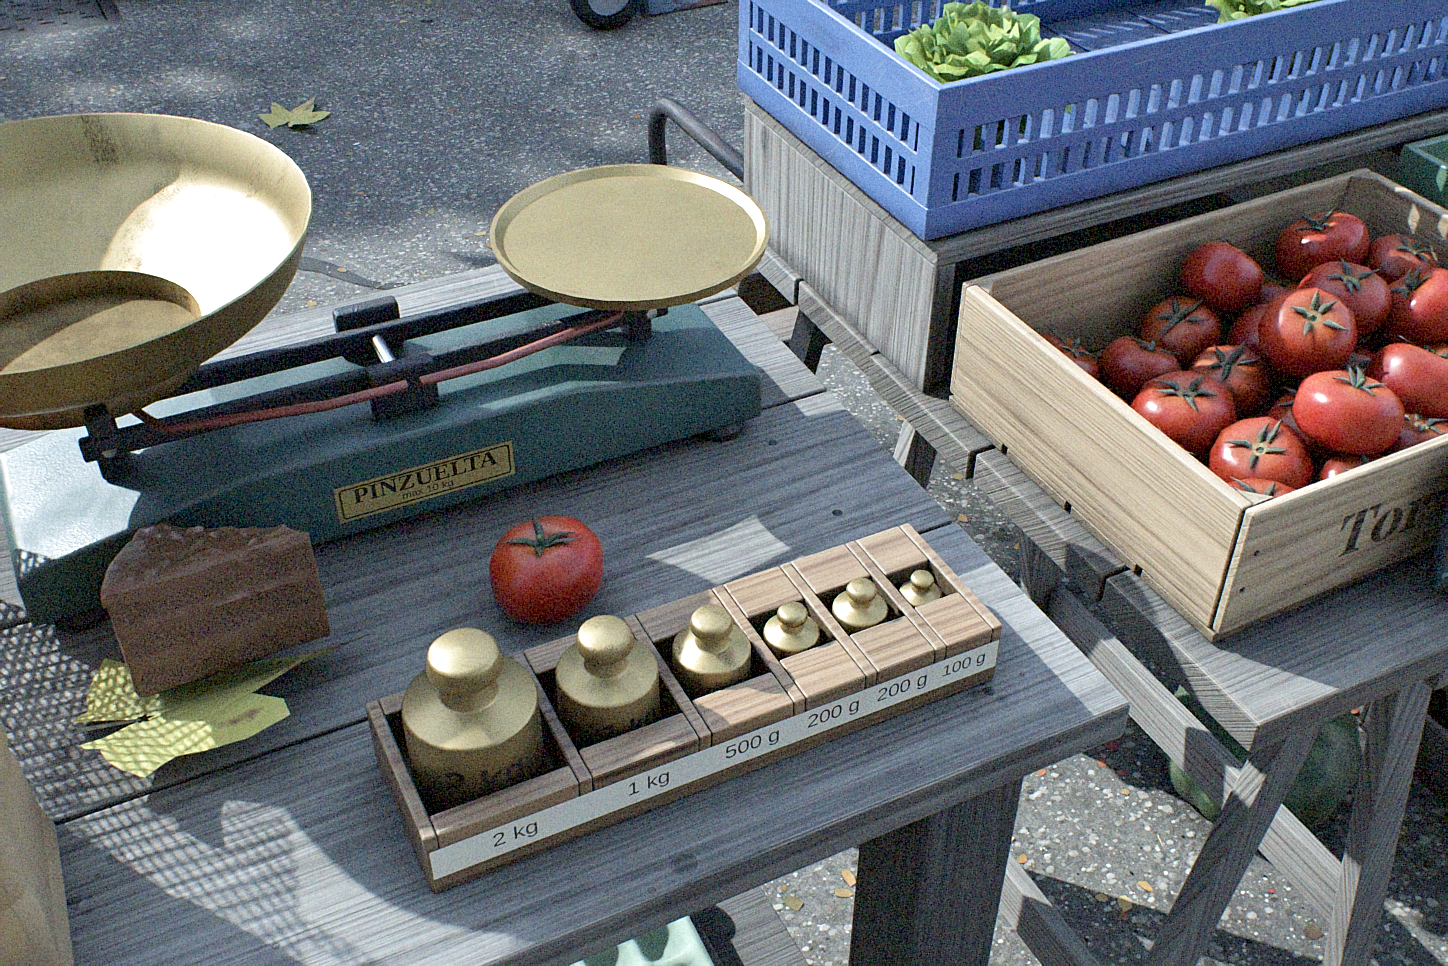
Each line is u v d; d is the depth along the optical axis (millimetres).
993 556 2206
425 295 1150
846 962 1670
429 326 942
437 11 3853
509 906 716
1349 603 987
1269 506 891
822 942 1690
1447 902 1739
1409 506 966
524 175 3148
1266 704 916
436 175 3145
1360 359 1105
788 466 985
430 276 2825
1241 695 922
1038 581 1748
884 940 974
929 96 1028
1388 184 1213
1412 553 1004
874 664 784
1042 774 1882
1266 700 919
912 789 773
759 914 1387
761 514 946
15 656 846
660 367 961
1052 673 838
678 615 812
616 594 887
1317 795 1736
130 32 3729
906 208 1096
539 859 738
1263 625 971
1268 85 1158
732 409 989
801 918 1715
